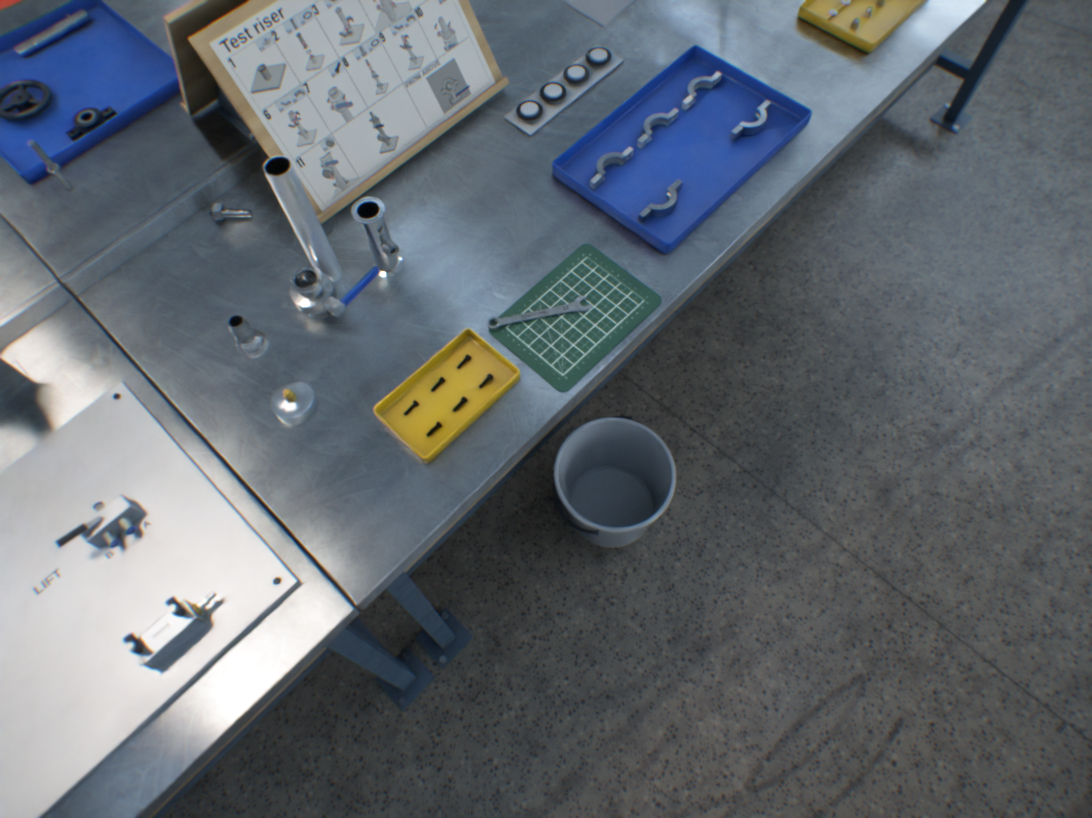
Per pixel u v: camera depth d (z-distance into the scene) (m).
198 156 1.427
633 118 1.423
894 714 1.711
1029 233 2.304
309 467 1.127
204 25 1.234
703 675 1.766
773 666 1.769
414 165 1.396
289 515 1.094
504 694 1.765
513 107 1.454
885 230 2.331
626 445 1.893
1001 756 1.665
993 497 1.932
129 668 0.994
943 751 1.673
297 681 1.629
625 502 1.960
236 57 1.177
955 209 2.357
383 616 1.858
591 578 1.879
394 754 1.717
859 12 1.531
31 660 1.004
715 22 1.539
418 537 1.071
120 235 1.296
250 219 1.352
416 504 1.093
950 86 2.600
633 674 1.773
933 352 2.131
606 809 1.650
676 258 1.276
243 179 1.394
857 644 1.784
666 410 2.082
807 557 1.882
